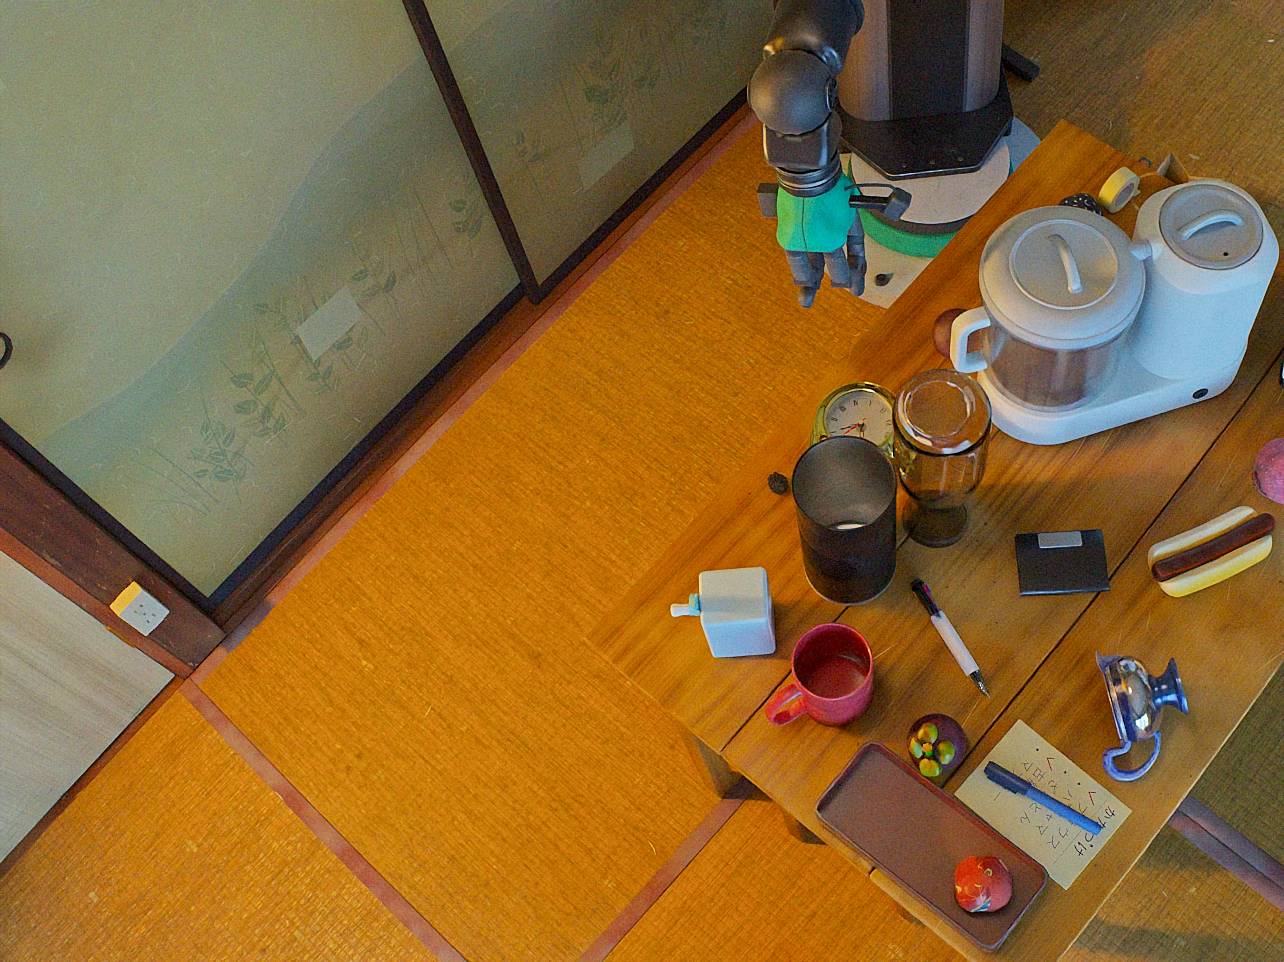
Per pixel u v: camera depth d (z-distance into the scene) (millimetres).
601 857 2132
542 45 2131
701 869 2101
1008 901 1319
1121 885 1989
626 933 2080
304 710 2310
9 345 1722
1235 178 2450
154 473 2091
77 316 1788
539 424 2463
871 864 1372
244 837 2236
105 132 1645
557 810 2174
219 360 2057
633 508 2367
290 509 2419
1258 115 2500
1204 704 1387
